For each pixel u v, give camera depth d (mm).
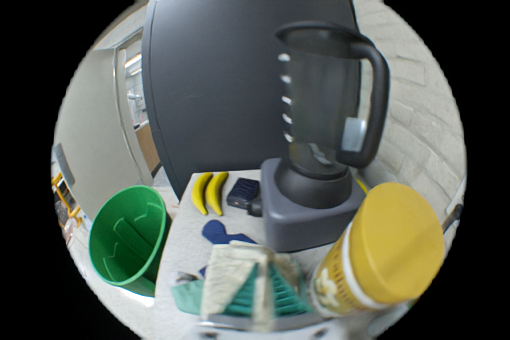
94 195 684
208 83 375
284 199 220
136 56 1748
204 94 393
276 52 332
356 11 183
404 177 262
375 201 99
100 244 341
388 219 80
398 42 122
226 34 288
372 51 61
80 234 660
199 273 226
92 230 320
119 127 1103
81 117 440
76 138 421
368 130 99
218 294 148
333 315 99
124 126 1214
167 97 380
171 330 88
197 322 127
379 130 90
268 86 394
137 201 686
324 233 228
